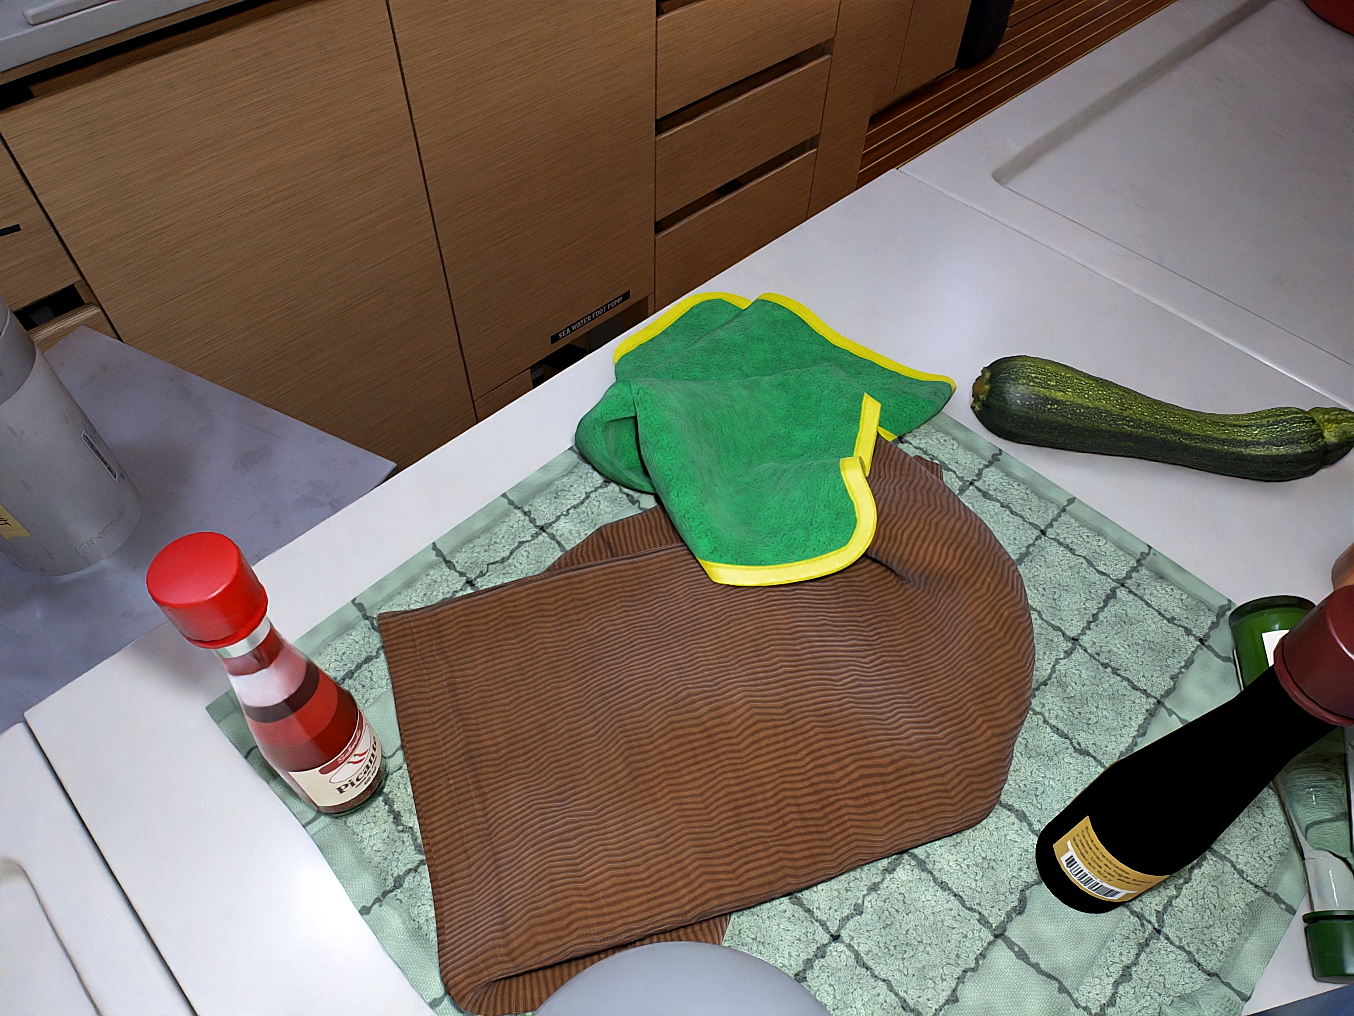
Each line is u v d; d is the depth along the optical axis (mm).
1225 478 410
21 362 490
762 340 437
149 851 295
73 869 290
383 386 1181
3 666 539
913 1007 269
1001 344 463
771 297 457
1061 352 460
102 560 589
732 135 1397
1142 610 359
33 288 791
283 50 829
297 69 849
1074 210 567
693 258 1520
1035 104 621
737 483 375
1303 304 516
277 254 953
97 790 307
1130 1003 270
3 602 567
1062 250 515
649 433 354
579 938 257
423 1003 270
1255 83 689
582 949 258
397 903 284
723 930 276
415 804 302
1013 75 2582
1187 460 402
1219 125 644
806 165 1600
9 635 552
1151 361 458
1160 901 290
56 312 1279
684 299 474
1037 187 582
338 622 347
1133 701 334
